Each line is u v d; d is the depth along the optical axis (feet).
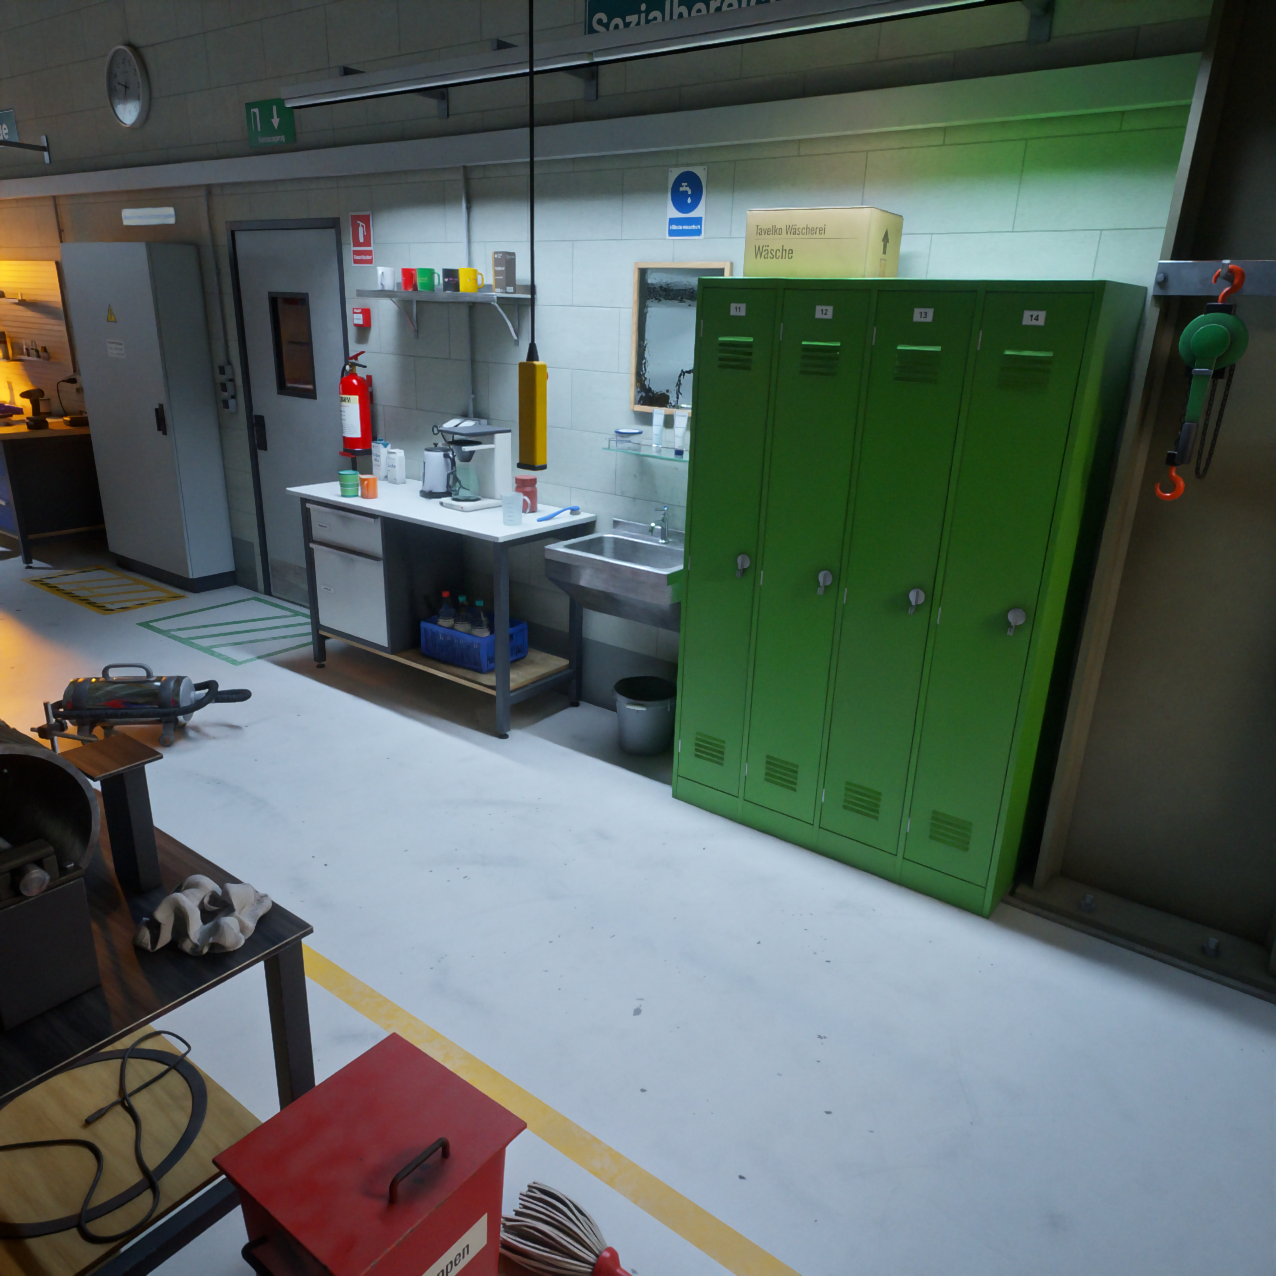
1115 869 9.949
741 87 10.829
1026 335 8.167
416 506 13.791
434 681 15.341
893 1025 8.228
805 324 9.336
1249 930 9.322
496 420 14.395
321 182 15.421
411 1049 5.501
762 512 10.137
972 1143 7.088
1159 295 8.075
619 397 12.912
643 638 13.710
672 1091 7.452
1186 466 8.668
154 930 5.426
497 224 13.447
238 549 19.683
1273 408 8.181
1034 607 8.685
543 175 12.766
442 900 9.726
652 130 11.413
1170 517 8.844
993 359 8.373
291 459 17.864
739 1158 6.888
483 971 8.713
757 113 10.588
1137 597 9.178
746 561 10.401
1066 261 9.299
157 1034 6.710
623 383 12.815
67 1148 5.811
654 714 12.727
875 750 10.034
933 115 9.514
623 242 12.270
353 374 15.579
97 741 5.754
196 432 18.653
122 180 18.502
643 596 11.624
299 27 14.846
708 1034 8.049
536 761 12.759
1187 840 9.455
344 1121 5.010
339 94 12.343
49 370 22.593
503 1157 5.037
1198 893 9.518
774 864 10.560
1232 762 9.042
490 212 13.469
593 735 13.594
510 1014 8.198
